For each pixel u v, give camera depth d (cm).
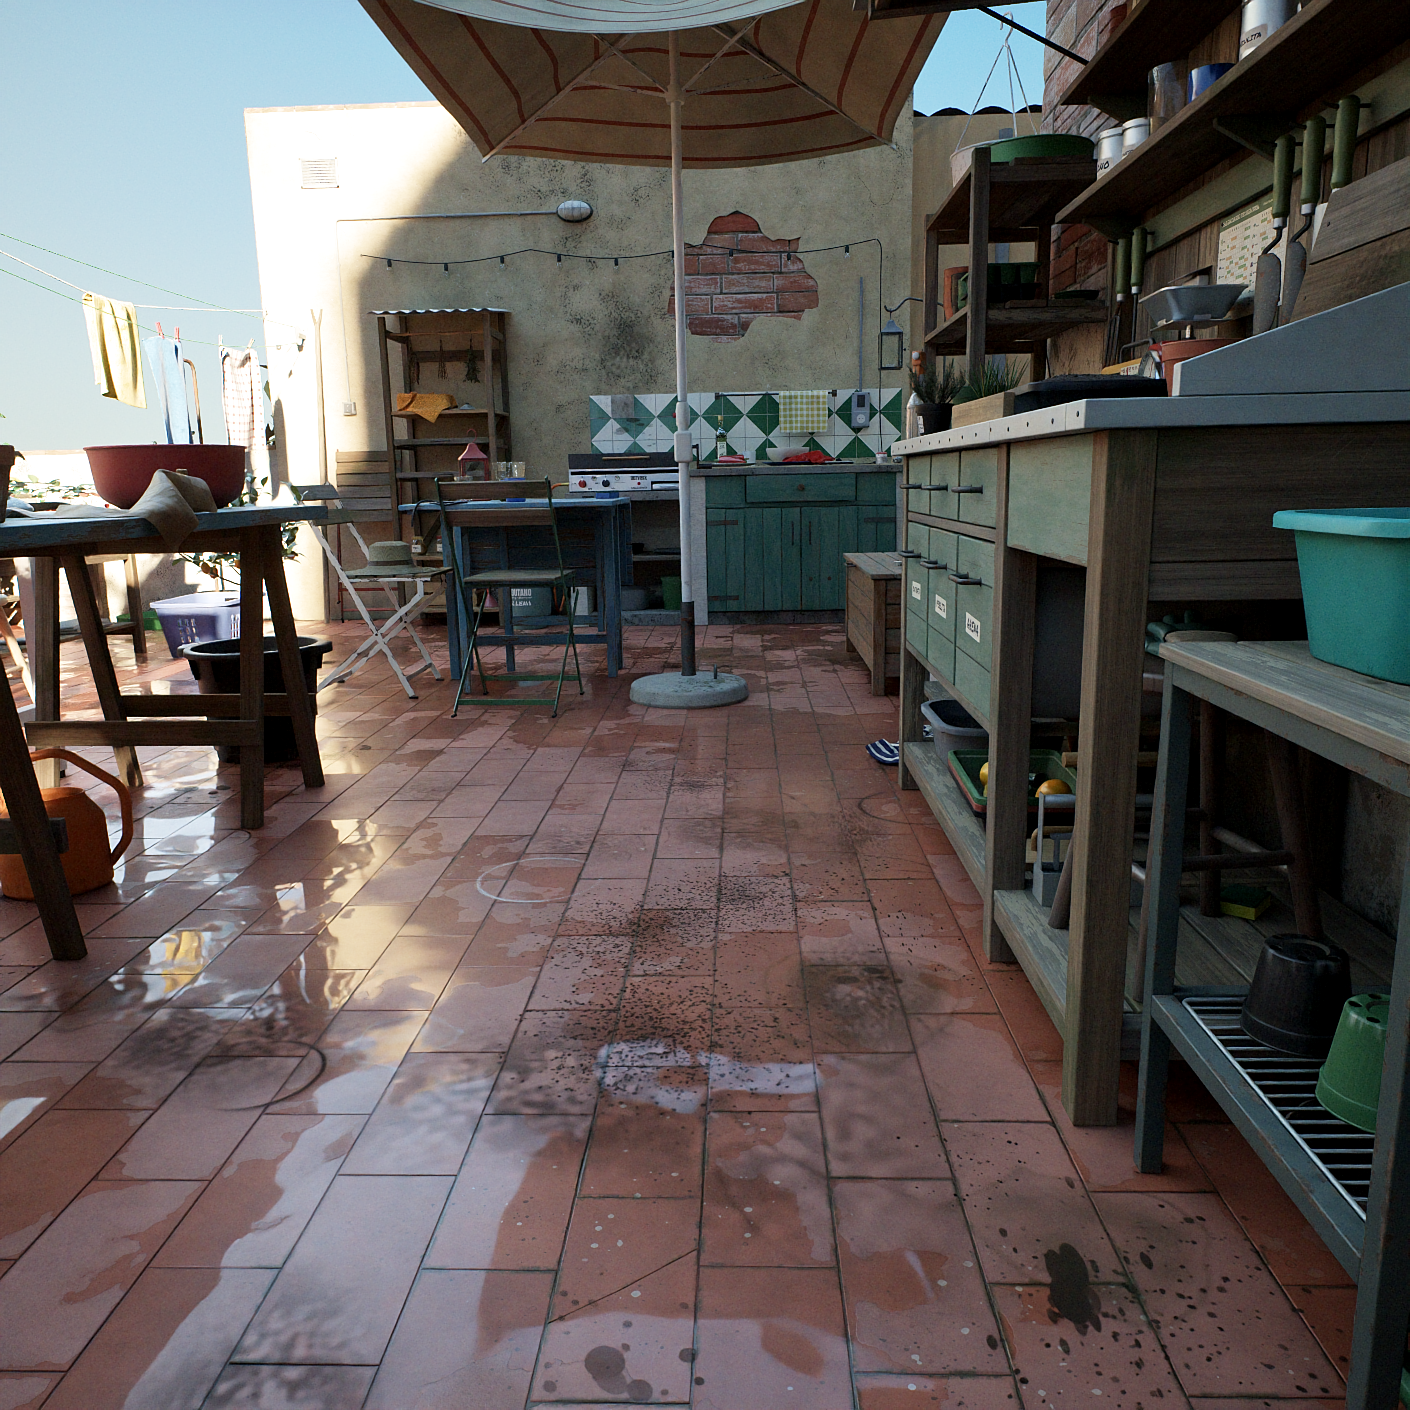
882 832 254.3
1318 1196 89.7
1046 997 152.4
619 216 629.6
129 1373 103.3
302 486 417.1
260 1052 161.3
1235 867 144.3
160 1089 152.1
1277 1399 97.6
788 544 605.5
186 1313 110.6
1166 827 120.9
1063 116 331.1
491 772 314.5
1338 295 149.1
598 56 399.8
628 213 629.1
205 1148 138.2
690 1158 134.1
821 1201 125.6
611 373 647.0
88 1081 154.5
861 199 622.8
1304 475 122.6
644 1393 99.7
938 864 232.7
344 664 424.7
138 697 300.7
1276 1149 96.0
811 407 641.3
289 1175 132.4
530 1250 118.6
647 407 649.7
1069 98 254.2
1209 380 119.5
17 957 196.2
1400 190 139.6
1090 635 129.1
